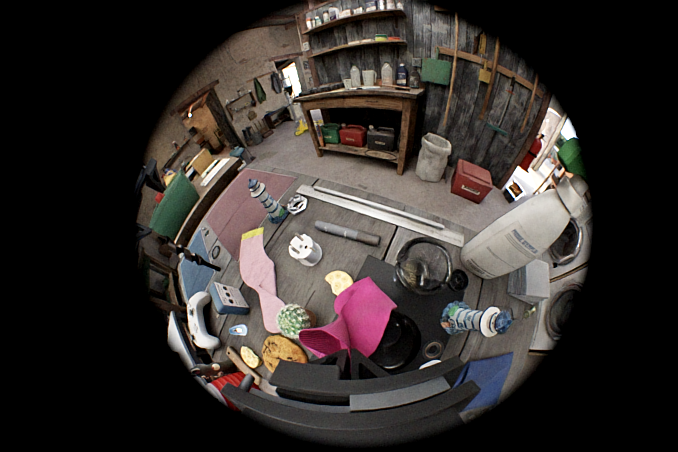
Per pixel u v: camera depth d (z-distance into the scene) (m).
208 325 0.157
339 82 1.123
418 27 0.361
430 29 0.339
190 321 0.114
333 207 0.304
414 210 0.282
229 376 0.077
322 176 1.545
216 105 1.469
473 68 0.485
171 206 0.249
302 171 1.648
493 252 0.138
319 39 0.648
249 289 0.217
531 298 0.121
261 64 1.596
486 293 0.177
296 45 1.837
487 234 0.149
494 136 0.874
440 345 0.142
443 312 0.172
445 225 0.258
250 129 2.582
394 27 0.428
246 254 0.256
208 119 2.441
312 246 0.215
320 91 0.970
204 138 2.698
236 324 0.174
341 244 0.258
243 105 2.016
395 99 0.810
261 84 2.042
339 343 0.123
